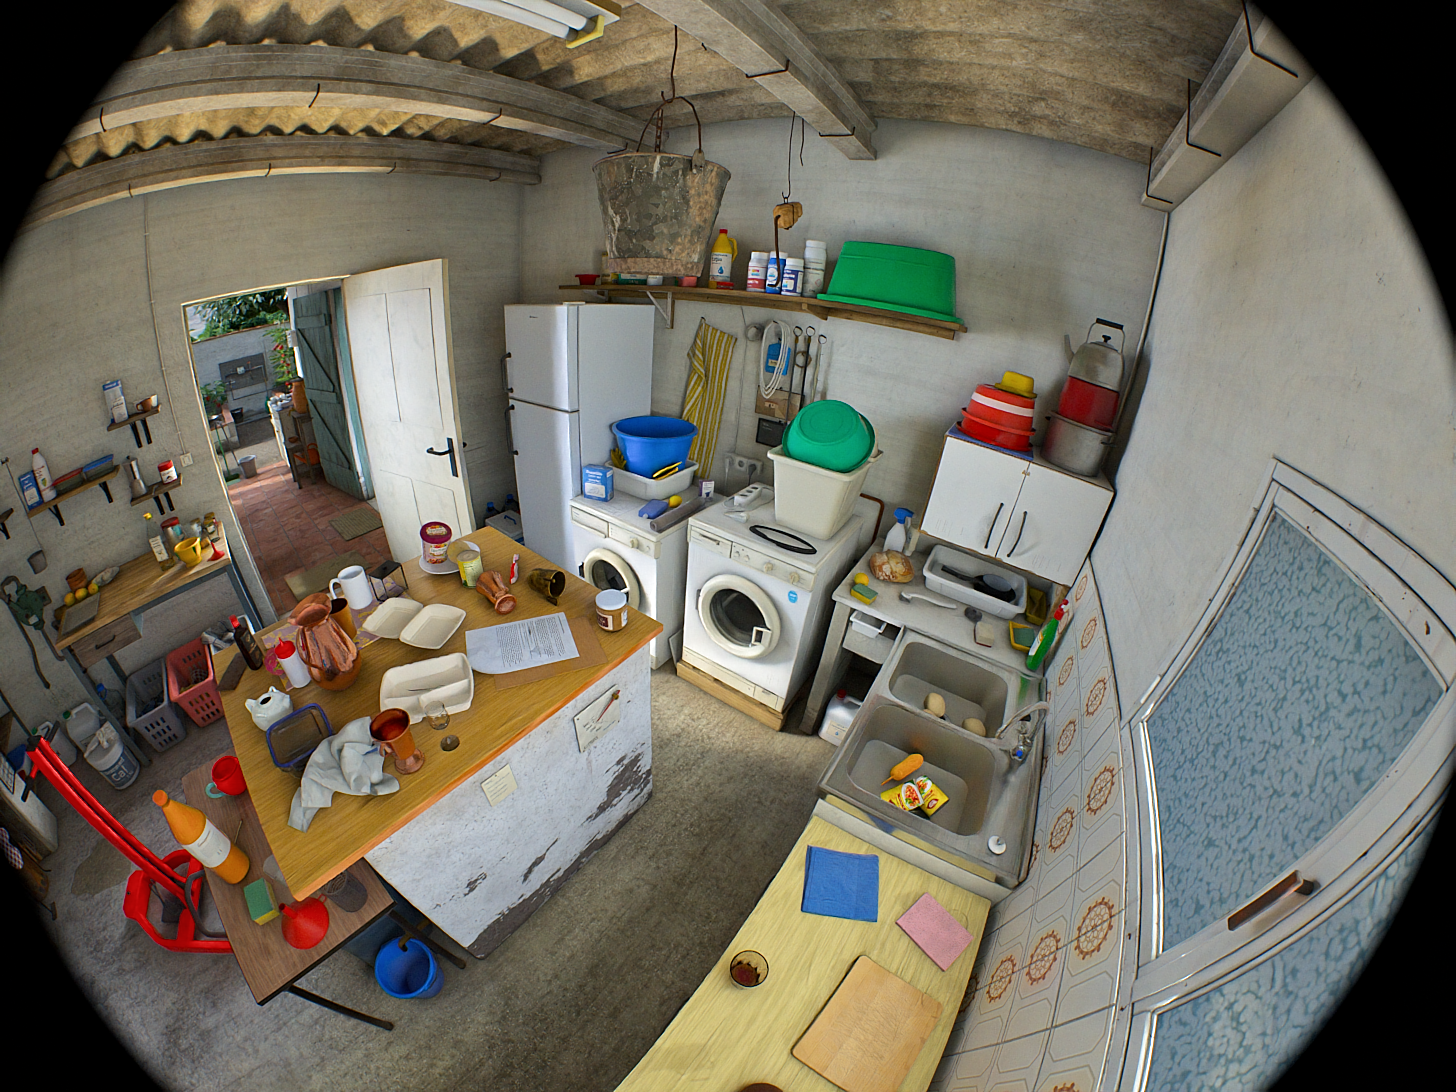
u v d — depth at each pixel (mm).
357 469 3804
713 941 1344
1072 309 1389
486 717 996
